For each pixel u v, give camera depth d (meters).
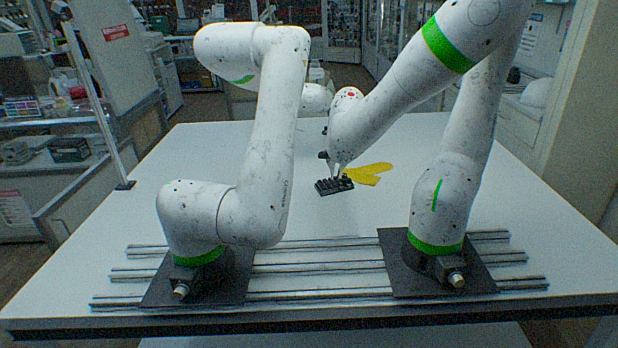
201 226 0.706
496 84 0.753
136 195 1.262
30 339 0.789
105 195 1.708
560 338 1.599
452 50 0.582
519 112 1.858
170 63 4.608
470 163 0.812
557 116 1.570
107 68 1.834
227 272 0.843
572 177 1.720
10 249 2.316
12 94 2.092
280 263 0.886
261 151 0.709
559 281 0.832
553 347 1.561
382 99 0.715
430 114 1.900
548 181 1.724
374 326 0.793
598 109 1.537
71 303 0.828
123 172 1.293
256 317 0.781
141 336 0.790
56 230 1.378
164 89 4.377
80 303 0.828
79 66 1.084
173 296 0.751
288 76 0.742
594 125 1.577
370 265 0.872
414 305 0.793
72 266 0.942
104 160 1.696
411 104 0.698
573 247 0.934
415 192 0.771
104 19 1.857
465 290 0.777
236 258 0.899
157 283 0.831
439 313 0.771
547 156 1.655
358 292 0.793
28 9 5.960
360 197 1.196
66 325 0.776
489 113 0.786
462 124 0.814
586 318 1.686
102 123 1.179
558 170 1.694
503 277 0.814
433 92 0.663
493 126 0.809
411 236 0.825
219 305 0.802
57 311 0.808
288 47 0.748
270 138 0.717
